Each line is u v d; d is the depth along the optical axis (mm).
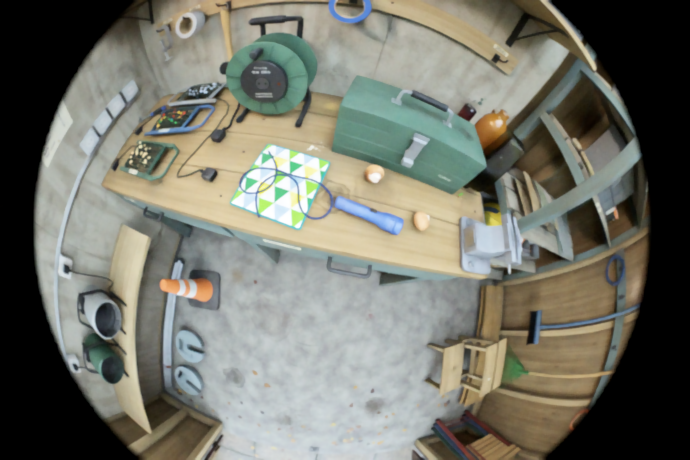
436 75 455
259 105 472
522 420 383
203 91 493
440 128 400
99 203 348
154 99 496
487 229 436
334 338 1123
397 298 1275
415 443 806
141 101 414
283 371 988
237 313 1071
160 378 674
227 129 503
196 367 851
